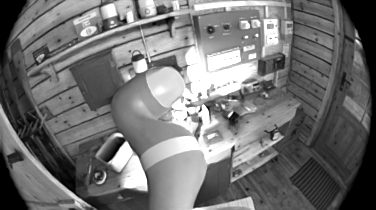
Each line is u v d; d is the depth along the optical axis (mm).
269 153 1597
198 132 1023
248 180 1491
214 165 1003
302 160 1470
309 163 1394
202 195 1214
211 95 1262
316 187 1126
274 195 1266
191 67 1149
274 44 1215
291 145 1684
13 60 563
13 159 241
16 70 607
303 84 1453
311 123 1474
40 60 601
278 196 1242
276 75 1492
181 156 287
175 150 294
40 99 819
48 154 943
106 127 1142
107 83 901
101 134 1153
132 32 883
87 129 1086
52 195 413
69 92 901
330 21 800
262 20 1068
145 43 941
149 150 304
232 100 1306
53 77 770
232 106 1260
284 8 1103
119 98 410
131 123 362
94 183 797
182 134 326
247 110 1157
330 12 739
